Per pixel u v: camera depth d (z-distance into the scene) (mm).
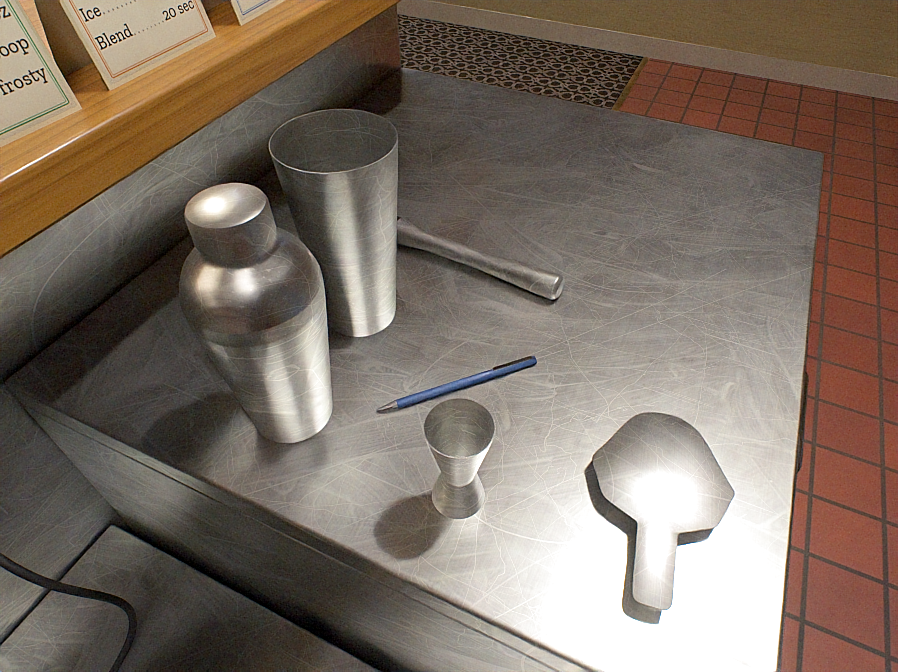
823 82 2800
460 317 548
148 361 512
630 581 383
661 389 491
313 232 439
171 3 426
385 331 536
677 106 2688
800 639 1157
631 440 441
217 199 331
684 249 617
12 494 542
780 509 418
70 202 365
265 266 343
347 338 530
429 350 520
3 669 564
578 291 573
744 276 588
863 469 1414
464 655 442
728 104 2701
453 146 760
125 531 659
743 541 402
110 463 521
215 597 610
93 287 551
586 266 598
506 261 567
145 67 417
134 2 403
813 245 621
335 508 418
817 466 1420
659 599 363
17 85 348
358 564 405
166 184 590
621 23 3009
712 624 366
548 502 421
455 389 487
